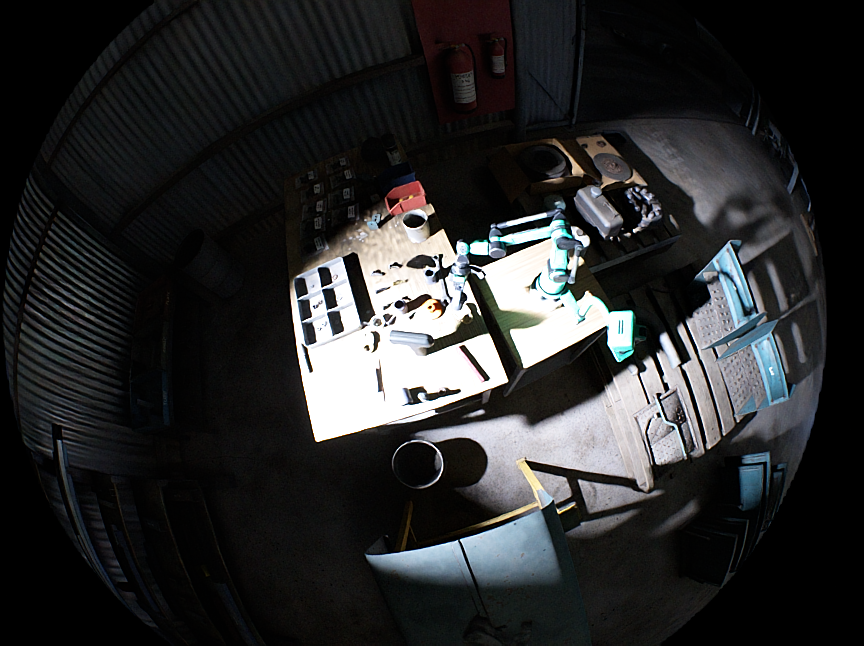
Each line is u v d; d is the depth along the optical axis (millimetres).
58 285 1120
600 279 1951
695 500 1200
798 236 1420
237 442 2013
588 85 2878
